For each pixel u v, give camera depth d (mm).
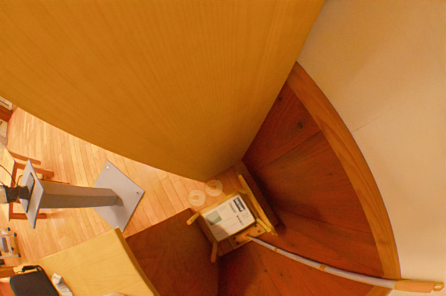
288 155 492
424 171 108
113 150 199
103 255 279
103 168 1174
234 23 126
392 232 176
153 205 1118
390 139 158
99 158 1212
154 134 228
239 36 144
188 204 1126
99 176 1154
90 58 82
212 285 573
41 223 975
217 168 915
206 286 520
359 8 111
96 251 281
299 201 573
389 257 171
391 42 100
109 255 281
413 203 131
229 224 999
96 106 121
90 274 256
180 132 271
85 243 284
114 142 185
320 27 183
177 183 1167
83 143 1249
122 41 88
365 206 230
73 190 685
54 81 73
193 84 179
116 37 83
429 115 88
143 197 1132
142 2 72
